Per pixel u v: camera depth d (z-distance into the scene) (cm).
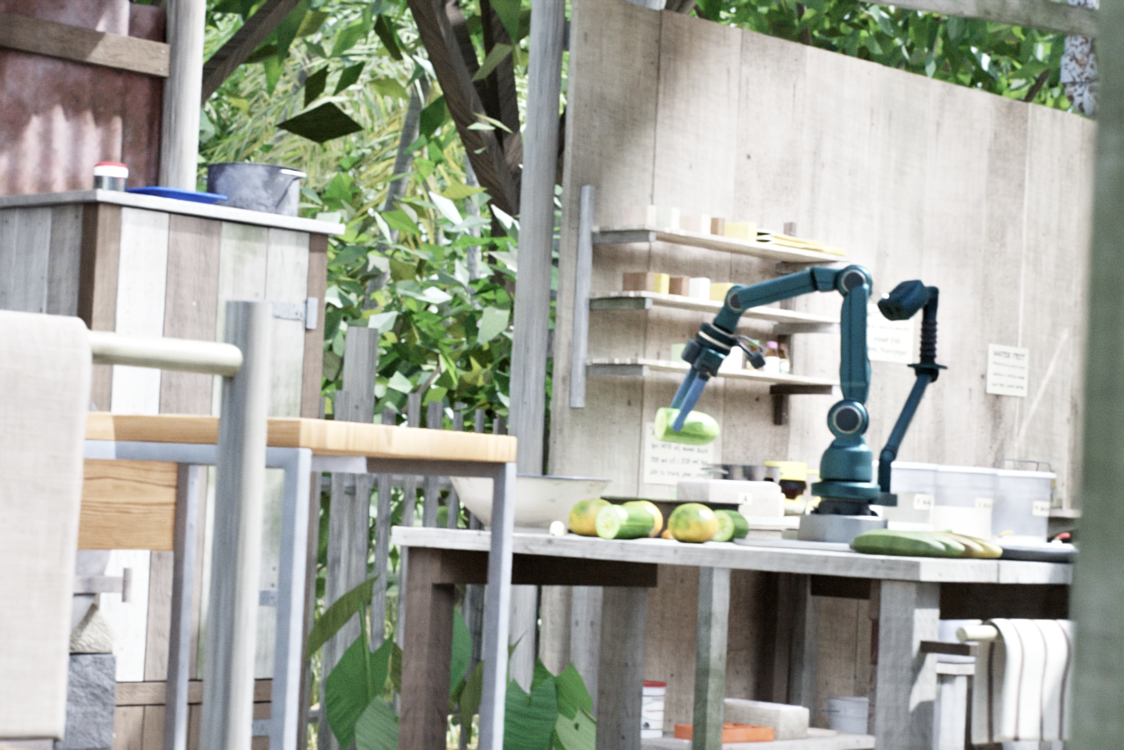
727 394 713.4
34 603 253.3
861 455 431.6
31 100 571.1
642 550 417.3
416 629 454.0
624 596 489.2
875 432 761.8
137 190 520.4
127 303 509.2
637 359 653.0
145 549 385.6
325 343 917.3
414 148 906.3
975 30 2580.9
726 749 645.3
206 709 272.9
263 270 534.0
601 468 676.9
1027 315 818.4
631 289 666.9
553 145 668.1
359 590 614.9
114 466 379.3
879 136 762.5
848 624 753.3
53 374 254.4
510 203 1776.2
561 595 666.3
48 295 514.5
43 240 516.8
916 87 775.1
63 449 255.6
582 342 666.7
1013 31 2833.1
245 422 273.6
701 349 442.6
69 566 256.6
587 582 478.0
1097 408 102.8
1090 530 102.7
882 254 763.6
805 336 737.9
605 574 481.5
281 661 320.7
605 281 677.5
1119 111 103.0
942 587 399.0
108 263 506.2
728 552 405.2
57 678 255.8
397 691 636.5
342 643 656.9
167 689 389.9
